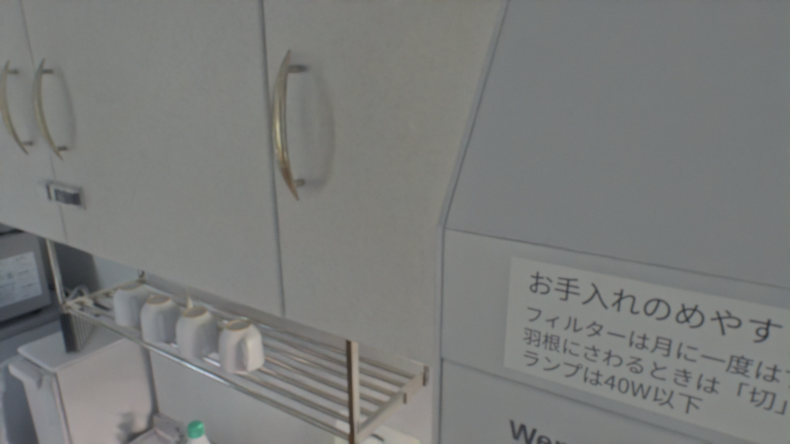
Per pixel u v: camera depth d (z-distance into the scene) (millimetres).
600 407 217
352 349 749
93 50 662
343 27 452
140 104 636
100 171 725
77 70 693
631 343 203
